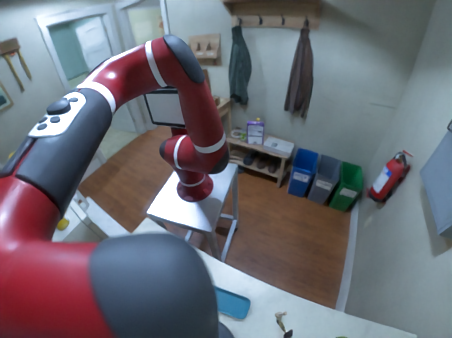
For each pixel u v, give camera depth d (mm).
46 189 123
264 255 1462
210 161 598
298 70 1302
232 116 2118
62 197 143
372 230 1085
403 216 755
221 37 1538
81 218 534
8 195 92
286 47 1334
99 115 221
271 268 1371
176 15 1555
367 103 1260
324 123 1600
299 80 1324
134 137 3022
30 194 109
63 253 84
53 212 132
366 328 377
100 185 2186
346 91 1306
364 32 943
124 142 2932
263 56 1486
